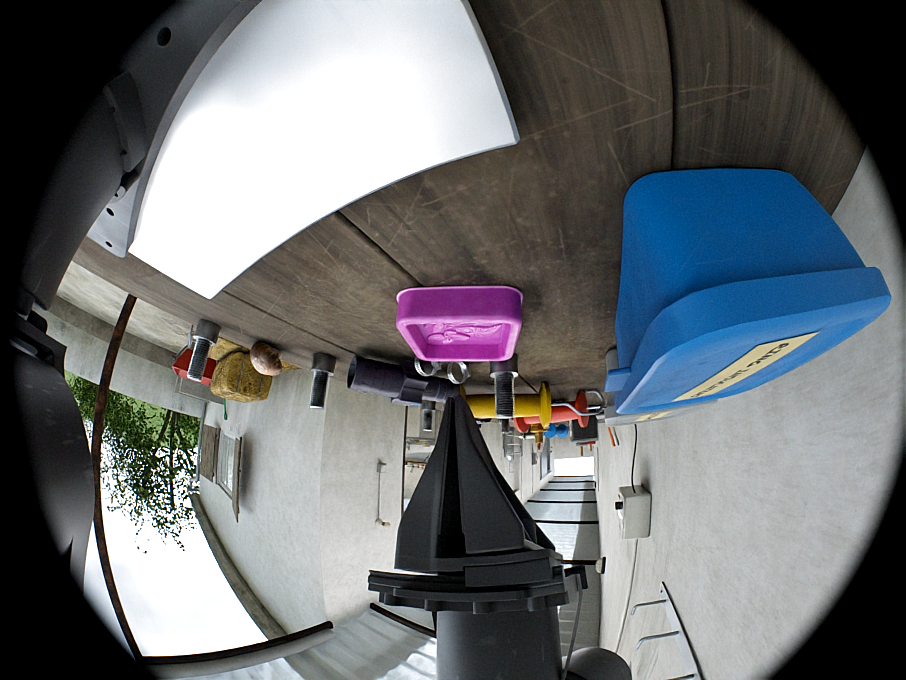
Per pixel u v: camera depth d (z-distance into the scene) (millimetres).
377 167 69
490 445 4492
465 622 67
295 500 1618
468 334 204
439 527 85
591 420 607
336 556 1449
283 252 124
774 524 91
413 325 184
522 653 52
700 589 179
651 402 148
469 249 130
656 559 430
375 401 2235
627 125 58
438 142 62
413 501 97
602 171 79
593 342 240
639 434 823
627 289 117
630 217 81
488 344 226
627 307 124
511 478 7952
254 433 2237
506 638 58
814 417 74
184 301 160
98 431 343
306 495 1576
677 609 218
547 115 62
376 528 1889
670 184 64
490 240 123
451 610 68
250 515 1894
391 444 2315
